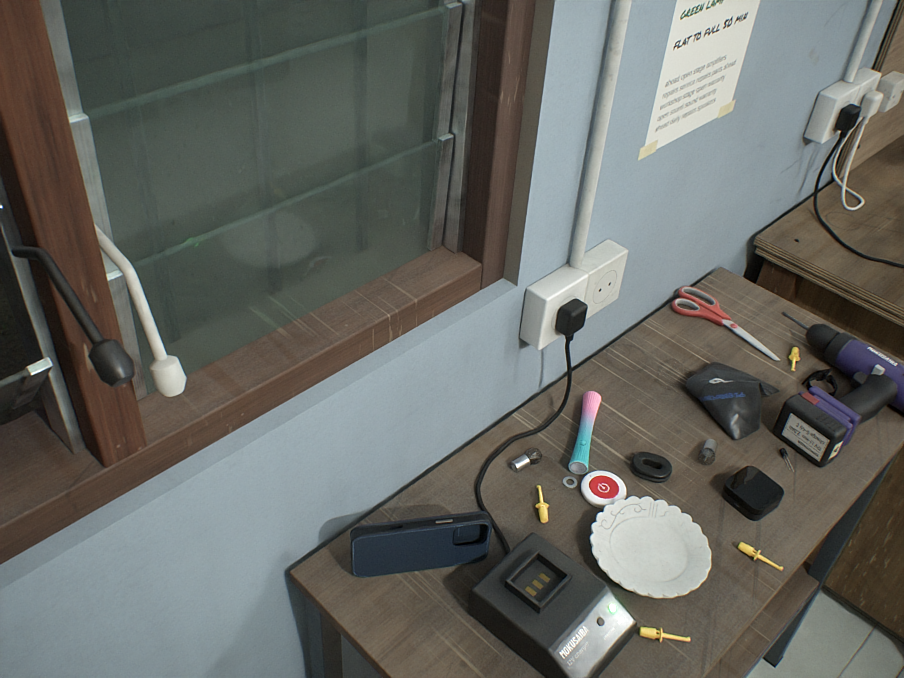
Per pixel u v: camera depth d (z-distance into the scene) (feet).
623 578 3.426
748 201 5.131
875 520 5.904
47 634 2.709
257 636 3.616
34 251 2.054
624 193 3.973
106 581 2.781
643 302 4.764
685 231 4.688
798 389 4.424
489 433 4.079
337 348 3.158
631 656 3.249
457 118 3.247
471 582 3.457
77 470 2.639
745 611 3.421
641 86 3.609
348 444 3.383
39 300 2.329
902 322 4.940
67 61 2.131
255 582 3.402
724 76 4.093
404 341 3.393
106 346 1.989
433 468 3.984
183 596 3.113
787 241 5.344
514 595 3.224
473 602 3.270
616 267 4.008
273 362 3.050
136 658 3.098
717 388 4.176
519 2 2.924
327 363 3.160
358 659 4.440
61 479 2.610
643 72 3.565
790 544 3.680
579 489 3.849
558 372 4.431
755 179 5.036
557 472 3.917
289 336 3.160
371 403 3.355
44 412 2.813
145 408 2.850
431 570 3.489
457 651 3.227
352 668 4.443
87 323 2.017
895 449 4.139
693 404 4.300
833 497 3.890
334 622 3.321
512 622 3.145
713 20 3.754
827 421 3.937
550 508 3.760
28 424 2.770
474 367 3.788
